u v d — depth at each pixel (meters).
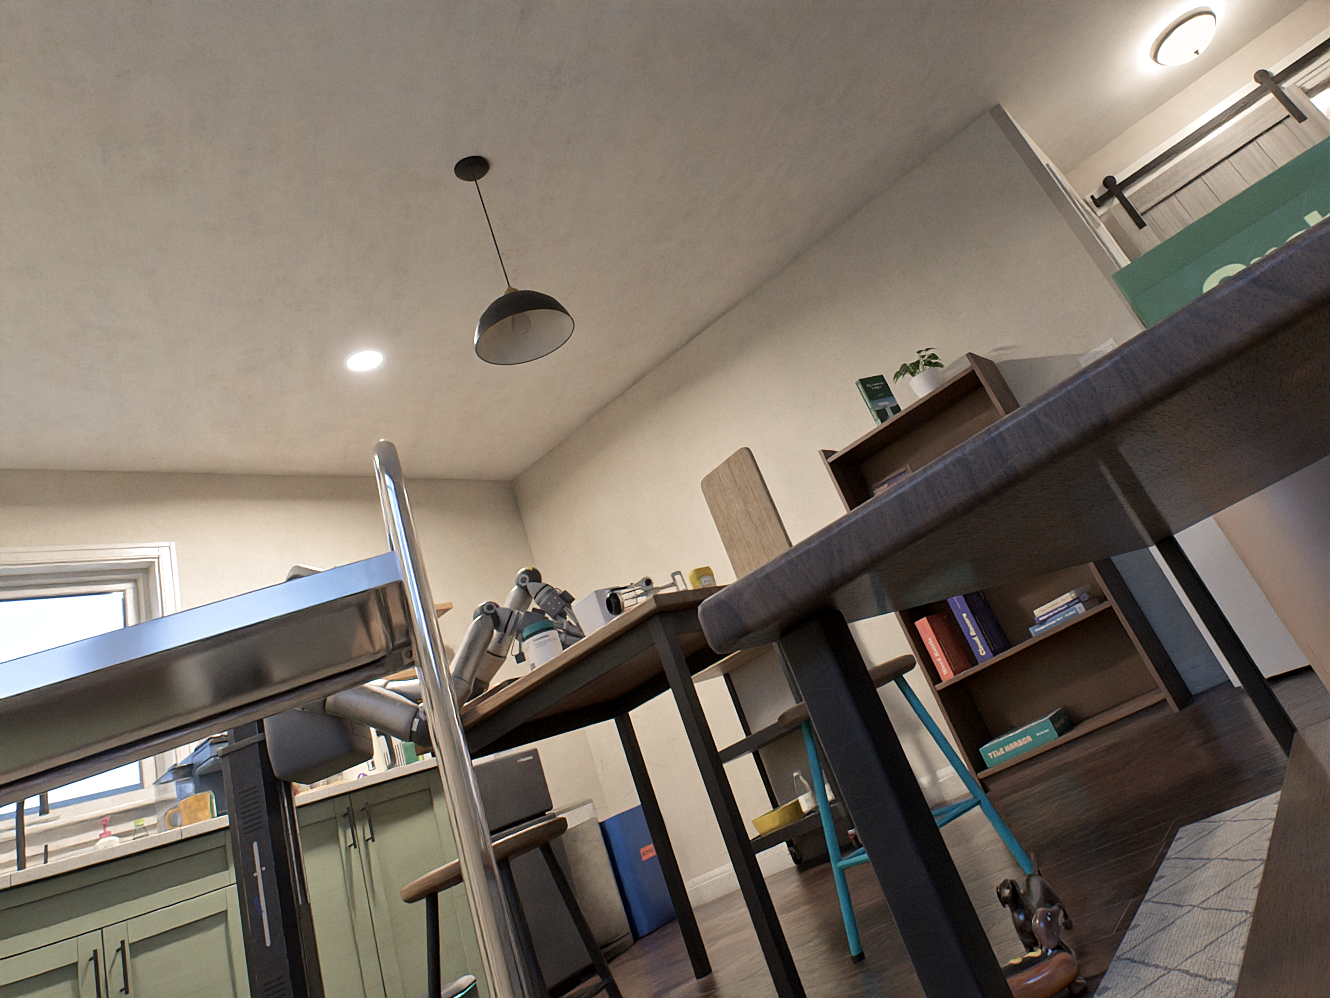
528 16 2.527
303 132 2.539
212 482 3.826
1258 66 4.380
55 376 2.947
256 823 1.955
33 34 1.995
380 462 0.929
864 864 2.868
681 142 3.282
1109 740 2.988
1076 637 3.344
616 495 4.769
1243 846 1.247
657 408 4.719
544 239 3.433
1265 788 1.506
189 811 2.611
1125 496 0.504
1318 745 0.915
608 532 4.753
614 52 2.777
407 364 3.767
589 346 4.283
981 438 0.328
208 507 3.748
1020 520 0.403
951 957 0.325
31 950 2.204
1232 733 2.103
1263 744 1.835
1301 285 0.278
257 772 2.007
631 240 3.681
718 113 3.230
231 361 3.266
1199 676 3.105
